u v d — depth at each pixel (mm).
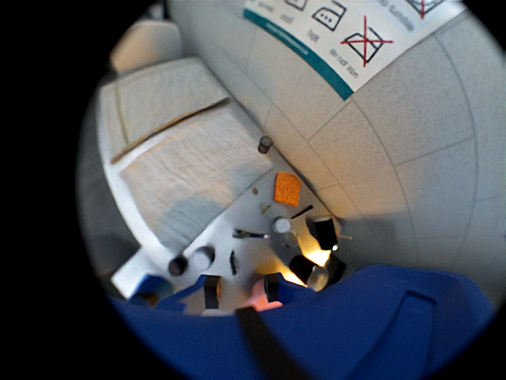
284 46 167
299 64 191
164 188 176
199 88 277
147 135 143
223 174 303
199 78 274
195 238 203
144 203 126
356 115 214
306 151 387
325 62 161
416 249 336
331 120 259
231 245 262
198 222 222
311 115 280
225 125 337
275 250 335
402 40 67
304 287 52
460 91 58
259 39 167
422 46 56
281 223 342
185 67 226
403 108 146
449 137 111
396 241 393
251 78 285
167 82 178
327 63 161
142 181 130
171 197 186
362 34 91
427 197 207
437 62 58
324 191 481
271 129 416
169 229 162
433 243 256
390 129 188
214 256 219
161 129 183
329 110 243
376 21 63
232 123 357
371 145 239
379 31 74
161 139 183
